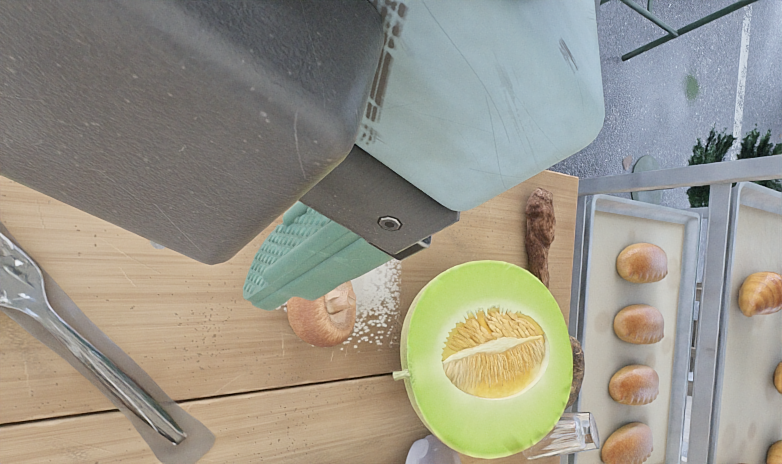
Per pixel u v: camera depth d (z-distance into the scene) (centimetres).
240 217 5.1
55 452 25.7
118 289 26.8
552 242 49.5
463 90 5.7
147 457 28.4
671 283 101.6
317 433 35.0
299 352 33.7
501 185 7.2
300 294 13.9
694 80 214.7
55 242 25.0
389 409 38.7
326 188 7.9
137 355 27.7
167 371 28.7
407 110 6.1
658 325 91.5
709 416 62.3
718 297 61.5
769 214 73.8
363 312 36.4
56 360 25.4
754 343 74.3
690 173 62.1
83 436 26.4
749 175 56.5
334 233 11.0
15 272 23.9
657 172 65.7
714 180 59.7
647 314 89.7
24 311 23.8
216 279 29.9
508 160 6.7
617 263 87.5
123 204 5.2
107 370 26.0
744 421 74.4
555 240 49.8
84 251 25.8
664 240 98.4
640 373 90.5
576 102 5.9
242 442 31.7
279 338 32.7
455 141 6.5
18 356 24.4
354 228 8.8
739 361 71.2
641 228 92.6
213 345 30.1
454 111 6.0
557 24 5.9
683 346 104.8
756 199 69.3
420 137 6.5
